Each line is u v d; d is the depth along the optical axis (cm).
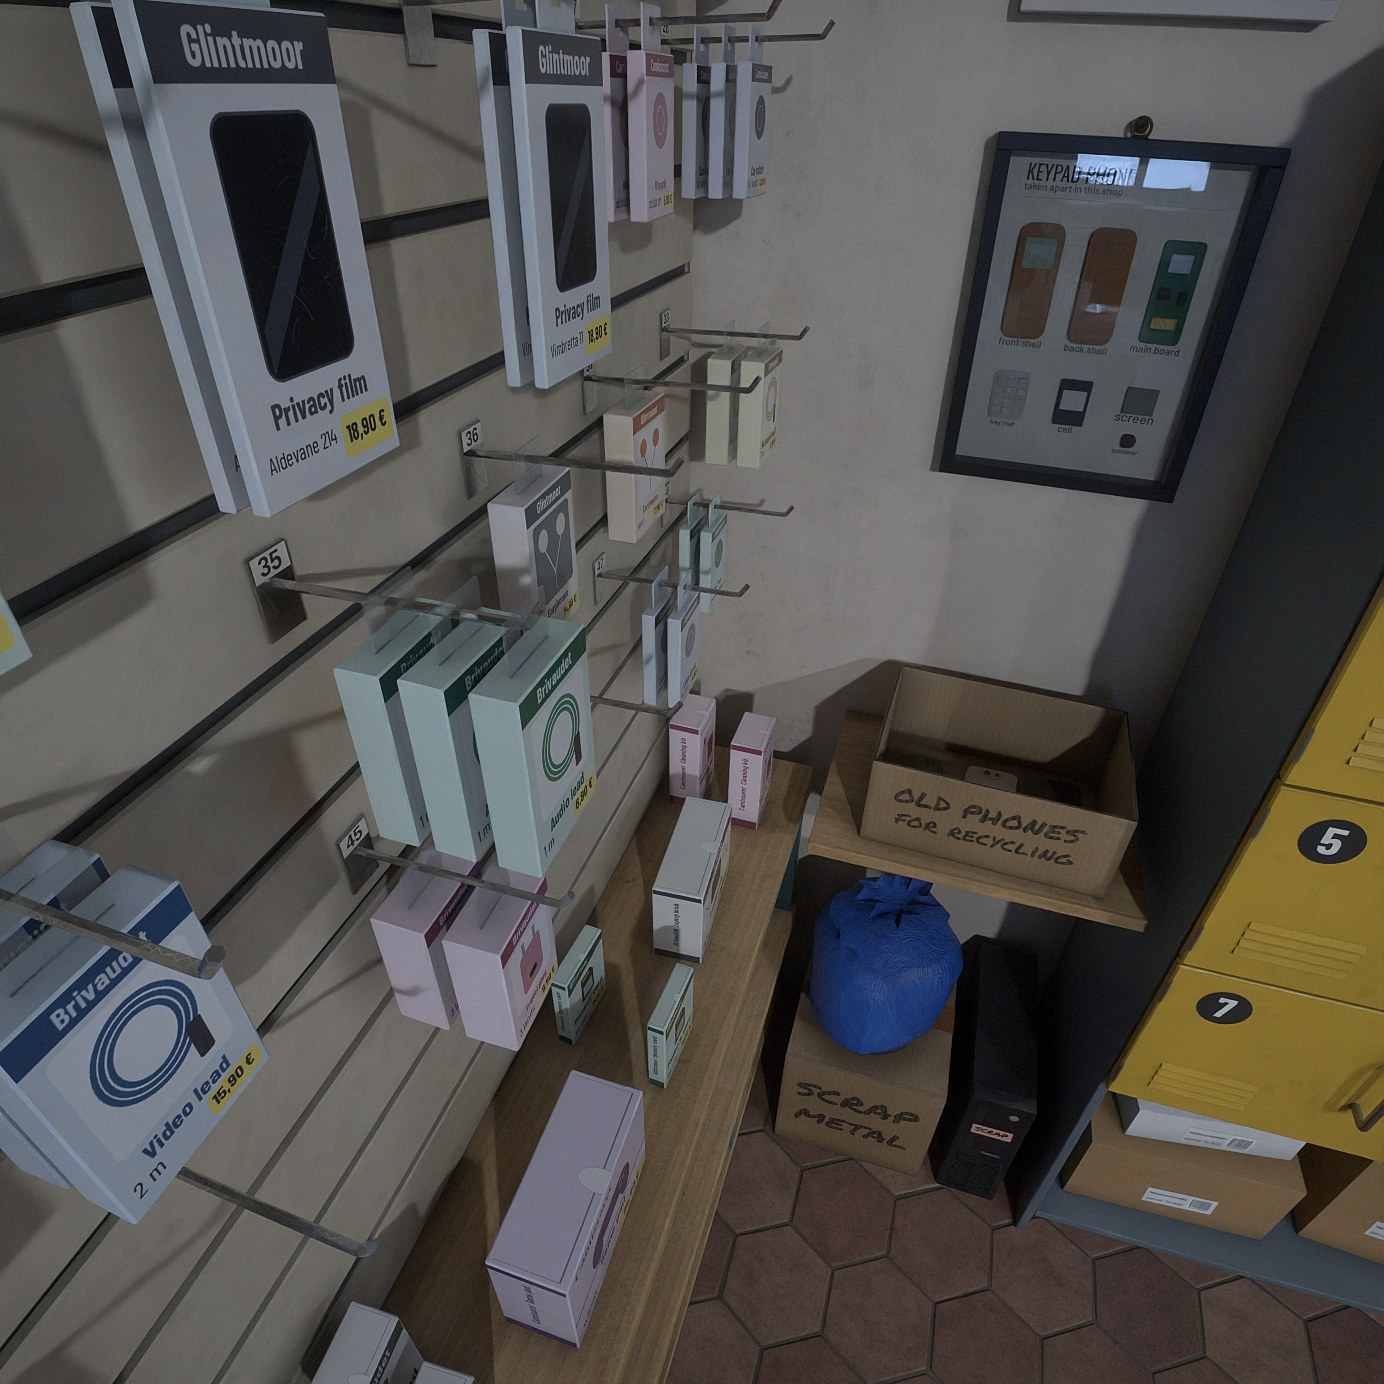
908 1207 135.7
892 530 112.3
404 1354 62.1
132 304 33.4
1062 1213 127.9
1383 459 66.3
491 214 45.3
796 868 153.5
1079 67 79.6
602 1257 71.3
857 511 112.3
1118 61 78.4
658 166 63.6
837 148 90.0
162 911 28.9
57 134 29.0
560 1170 69.1
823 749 136.4
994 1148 127.4
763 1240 131.5
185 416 36.7
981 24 80.2
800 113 89.2
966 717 117.9
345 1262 63.7
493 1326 70.5
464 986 53.7
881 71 84.9
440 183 50.3
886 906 121.7
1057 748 115.4
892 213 91.8
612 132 60.8
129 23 25.1
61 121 29.0
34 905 25.7
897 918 120.0
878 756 105.0
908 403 102.6
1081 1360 118.0
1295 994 87.2
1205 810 90.9
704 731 117.5
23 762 32.6
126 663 36.3
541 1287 62.6
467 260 54.6
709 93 78.0
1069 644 113.2
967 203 89.1
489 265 57.1
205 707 41.1
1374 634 65.0
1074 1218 127.3
